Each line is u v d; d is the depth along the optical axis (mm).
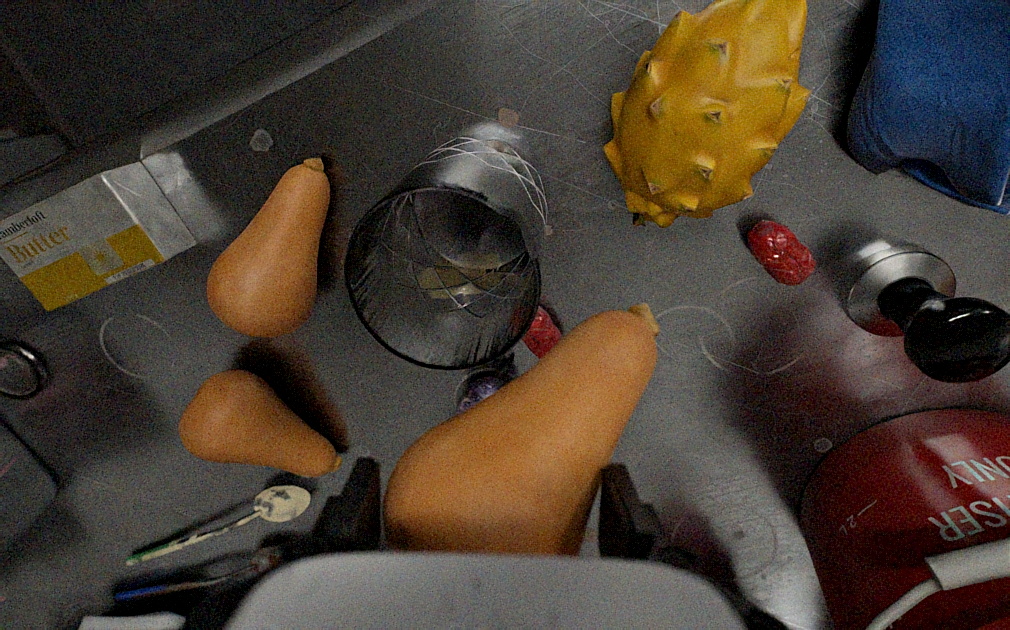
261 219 392
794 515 494
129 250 410
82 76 1303
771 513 496
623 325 213
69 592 619
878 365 433
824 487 452
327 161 411
